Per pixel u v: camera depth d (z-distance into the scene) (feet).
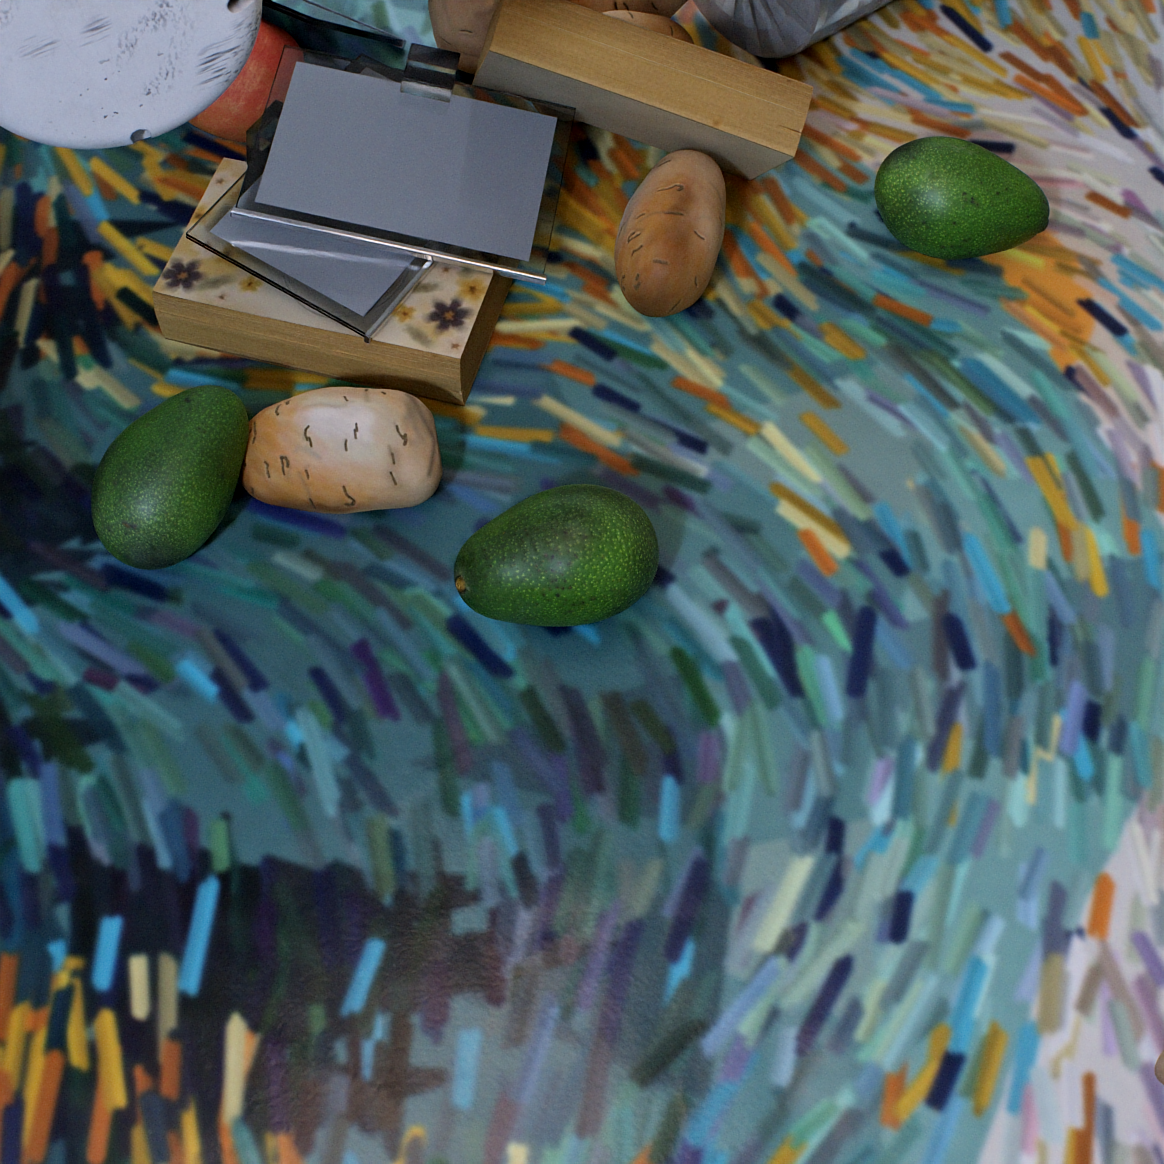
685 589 3.283
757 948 2.915
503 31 3.409
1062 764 3.089
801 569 3.305
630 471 3.423
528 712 3.149
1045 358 3.573
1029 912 2.942
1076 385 3.536
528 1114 2.768
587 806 3.053
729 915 2.946
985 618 3.248
